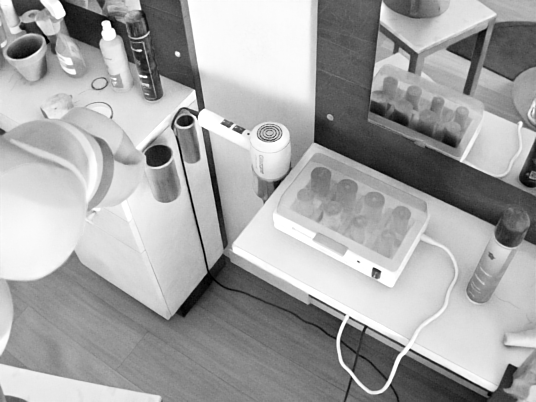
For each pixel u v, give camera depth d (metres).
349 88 1.172
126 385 1.904
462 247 1.171
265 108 1.425
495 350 1.033
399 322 1.080
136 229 1.535
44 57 1.513
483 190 1.150
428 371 1.887
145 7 1.361
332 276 1.147
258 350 1.965
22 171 0.537
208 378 1.911
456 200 1.218
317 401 1.848
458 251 1.166
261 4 1.182
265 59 1.298
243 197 1.802
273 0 1.155
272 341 1.982
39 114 1.464
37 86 1.532
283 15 1.170
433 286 1.122
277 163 1.273
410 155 1.206
